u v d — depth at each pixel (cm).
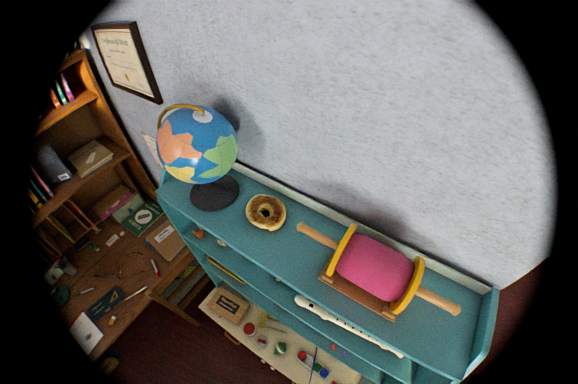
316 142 47.0
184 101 64.2
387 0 25.2
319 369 98.1
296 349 104.9
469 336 39.4
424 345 39.0
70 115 103.1
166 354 151.9
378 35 28.6
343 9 28.7
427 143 34.4
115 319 101.9
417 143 35.4
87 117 111.6
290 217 58.0
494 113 26.4
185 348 155.8
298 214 58.6
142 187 150.3
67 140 106.8
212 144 44.4
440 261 48.7
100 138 122.1
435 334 40.2
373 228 54.4
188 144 42.5
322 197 57.5
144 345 154.4
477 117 28.0
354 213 54.7
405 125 34.7
